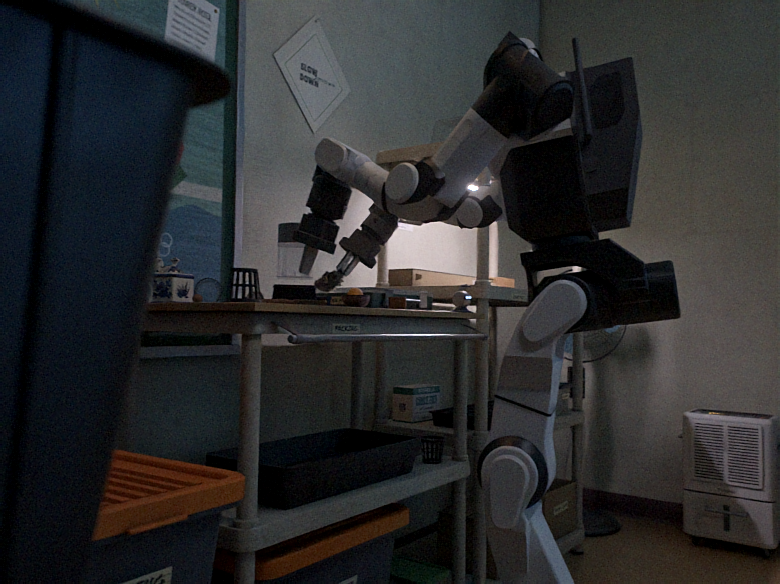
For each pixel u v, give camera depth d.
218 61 1.937
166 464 1.291
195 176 1.868
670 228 3.367
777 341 3.090
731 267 3.207
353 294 1.750
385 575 1.799
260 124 2.085
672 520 3.308
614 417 3.486
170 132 0.434
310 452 1.898
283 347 2.157
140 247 0.426
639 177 3.462
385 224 1.932
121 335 0.422
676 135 3.369
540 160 1.334
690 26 3.355
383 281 2.413
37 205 0.371
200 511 1.102
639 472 3.407
